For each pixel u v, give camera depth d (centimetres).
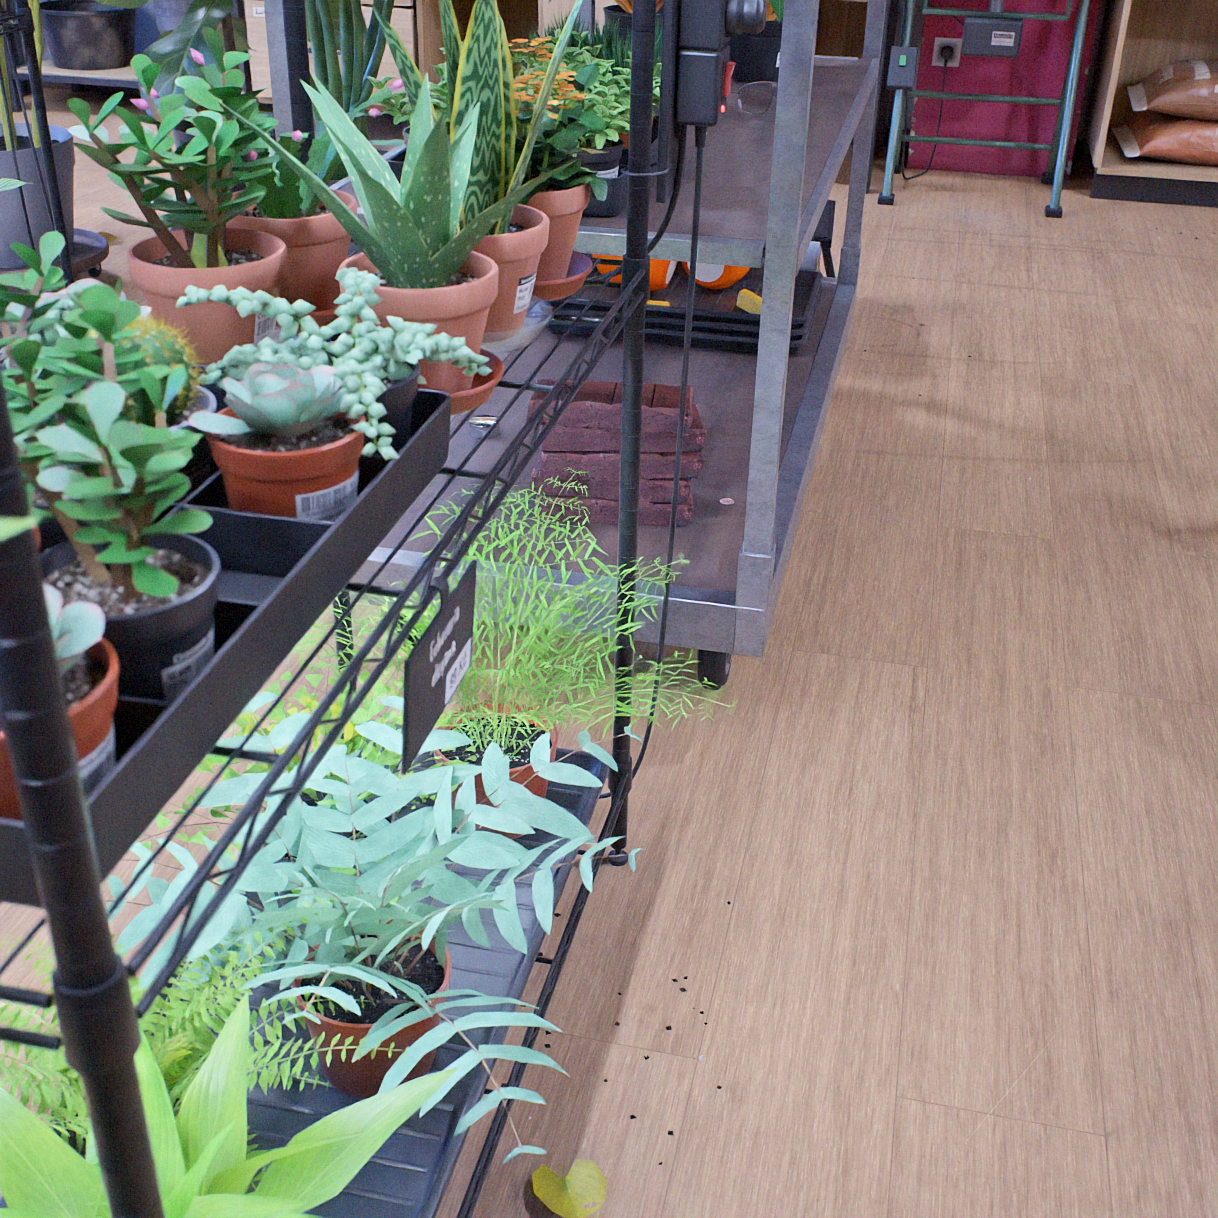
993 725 186.5
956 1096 133.4
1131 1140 129.5
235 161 108.5
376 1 295.4
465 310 93.2
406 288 95.1
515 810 114.8
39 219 319.7
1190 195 425.0
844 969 147.4
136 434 55.7
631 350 131.5
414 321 92.7
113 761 57.2
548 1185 123.2
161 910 99.9
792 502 194.2
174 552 65.3
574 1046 137.6
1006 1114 131.7
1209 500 247.8
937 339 317.7
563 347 246.0
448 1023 97.6
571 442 181.9
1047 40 434.7
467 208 104.7
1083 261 373.1
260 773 117.0
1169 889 159.3
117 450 55.1
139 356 67.4
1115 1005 143.8
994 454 263.1
